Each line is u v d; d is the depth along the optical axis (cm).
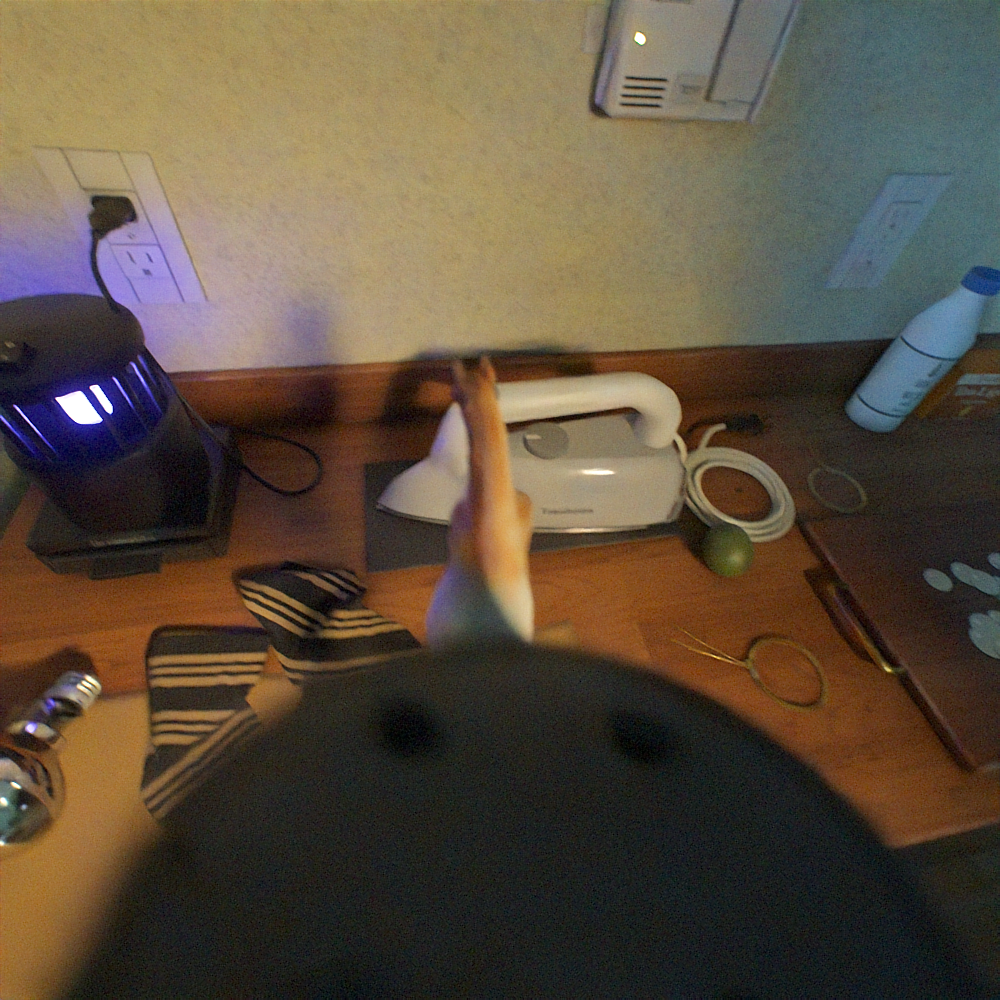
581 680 5.9
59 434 42.9
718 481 57.3
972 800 38.8
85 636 40.2
